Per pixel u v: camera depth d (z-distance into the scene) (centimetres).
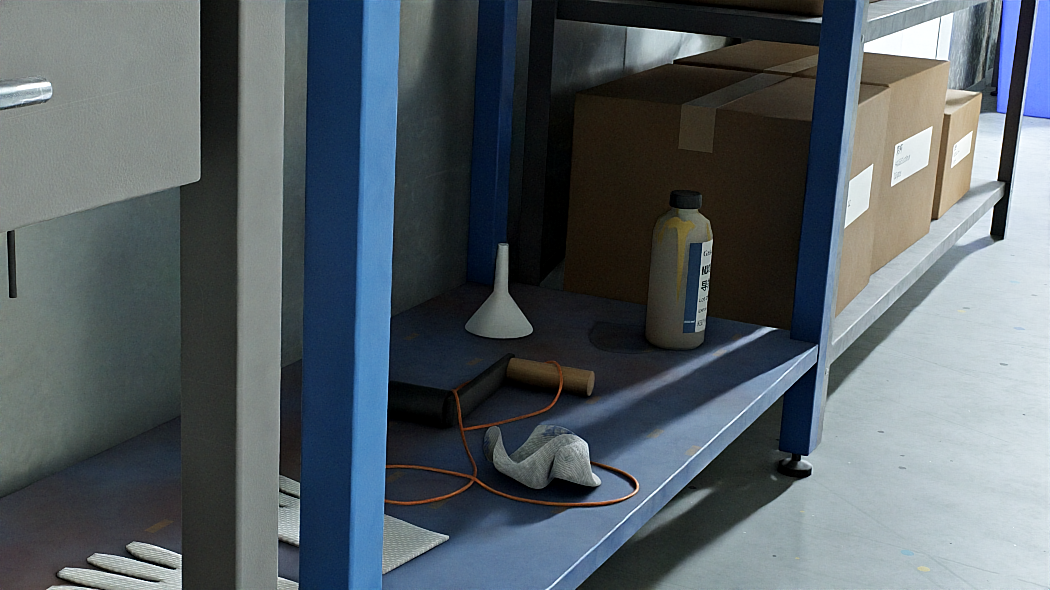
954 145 308.4
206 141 83.7
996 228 350.3
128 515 142.3
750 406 179.4
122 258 161.8
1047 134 486.5
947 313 288.0
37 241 150.2
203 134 83.7
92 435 162.1
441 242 224.2
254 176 84.3
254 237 85.3
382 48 94.0
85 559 133.4
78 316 157.2
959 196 324.2
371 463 101.1
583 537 143.0
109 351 162.3
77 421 159.6
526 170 227.4
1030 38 335.4
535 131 225.5
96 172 73.0
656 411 175.8
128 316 164.2
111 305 161.5
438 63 214.9
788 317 221.7
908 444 222.5
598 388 182.1
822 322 202.6
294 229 189.6
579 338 200.0
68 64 70.2
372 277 97.4
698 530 190.6
